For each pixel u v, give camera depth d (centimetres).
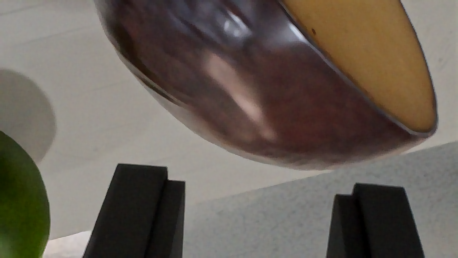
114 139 38.0
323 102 21.2
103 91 35.9
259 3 19.5
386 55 24.3
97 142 38.0
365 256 7.8
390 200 8.5
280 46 20.0
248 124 22.4
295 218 184.4
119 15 22.8
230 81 21.3
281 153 23.3
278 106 21.5
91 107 36.5
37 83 35.2
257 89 21.2
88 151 38.3
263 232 186.6
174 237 8.3
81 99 36.1
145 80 24.1
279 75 20.7
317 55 20.0
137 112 37.0
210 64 21.2
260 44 20.1
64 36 33.6
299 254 193.8
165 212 8.6
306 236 189.4
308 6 20.9
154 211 8.3
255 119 22.1
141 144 38.4
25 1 32.2
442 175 179.5
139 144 38.4
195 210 178.9
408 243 7.8
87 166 39.0
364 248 7.9
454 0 33.9
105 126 37.4
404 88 24.2
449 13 34.4
